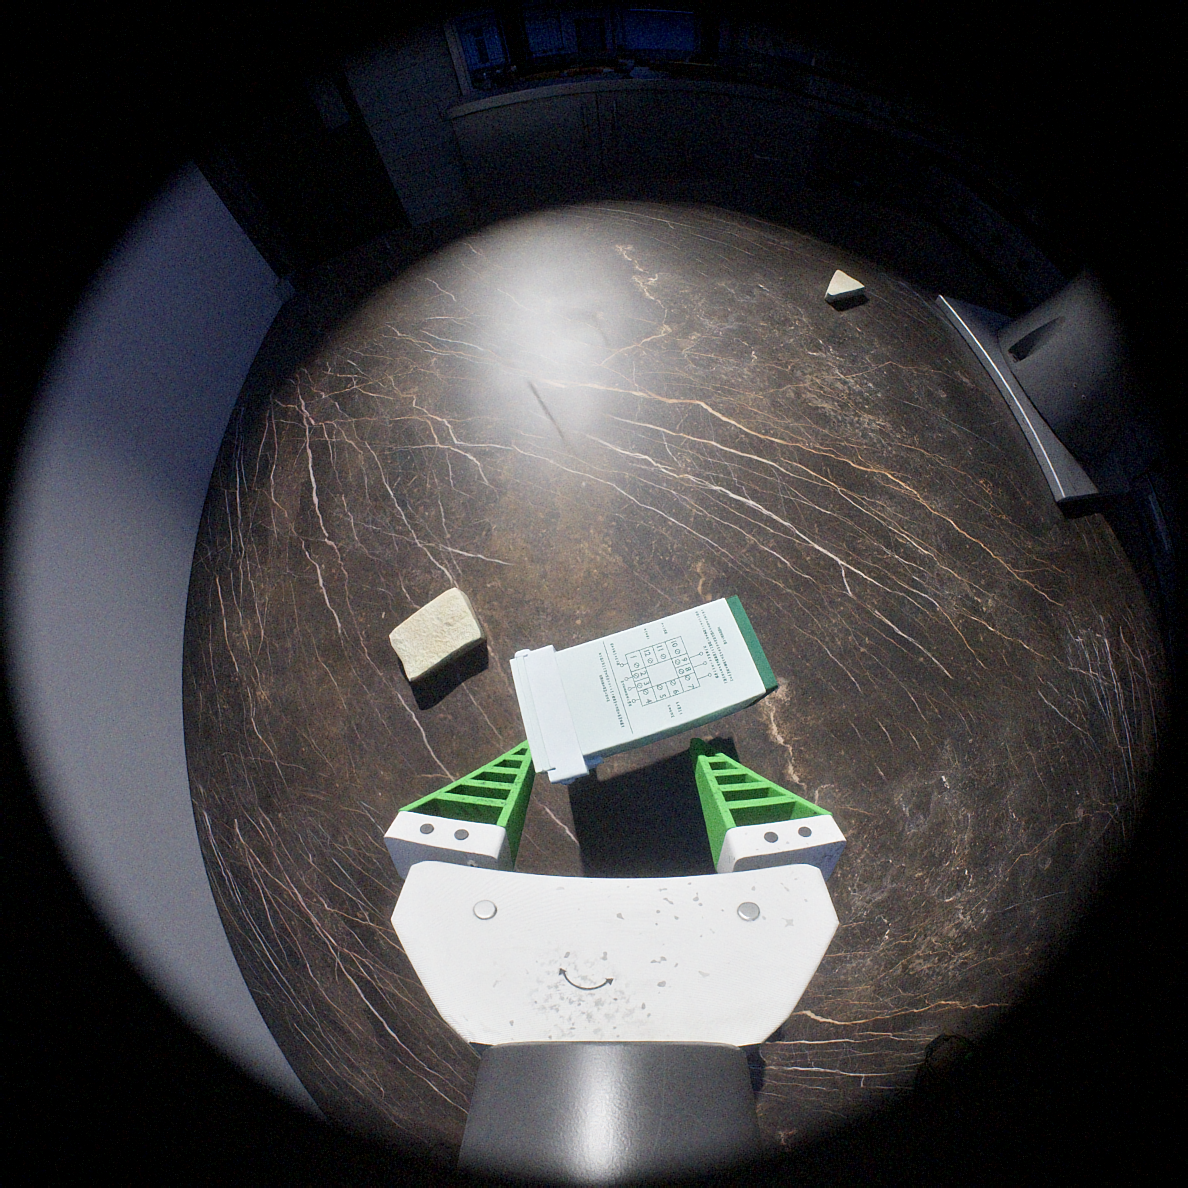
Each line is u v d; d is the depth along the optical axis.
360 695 0.248
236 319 0.332
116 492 0.193
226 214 0.237
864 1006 0.150
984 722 0.201
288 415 0.333
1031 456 0.250
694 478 0.267
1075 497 0.220
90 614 0.162
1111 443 0.181
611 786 0.222
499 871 0.086
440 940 0.062
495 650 0.249
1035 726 0.190
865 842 0.194
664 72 0.600
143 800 0.175
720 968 0.056
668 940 0.065
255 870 0.214
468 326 0.332
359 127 0.611
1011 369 0.260
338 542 0.281
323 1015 0.172
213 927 0.183
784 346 0.296
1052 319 0.178
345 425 0.314
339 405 0.324
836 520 0.251
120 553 0.201
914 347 0.292
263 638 0.267
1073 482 0.222
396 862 0.096
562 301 0.330
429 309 0.350
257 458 0.323
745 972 0.054
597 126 0.680
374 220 1.047
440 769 0.232
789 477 0.262
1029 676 0.202
